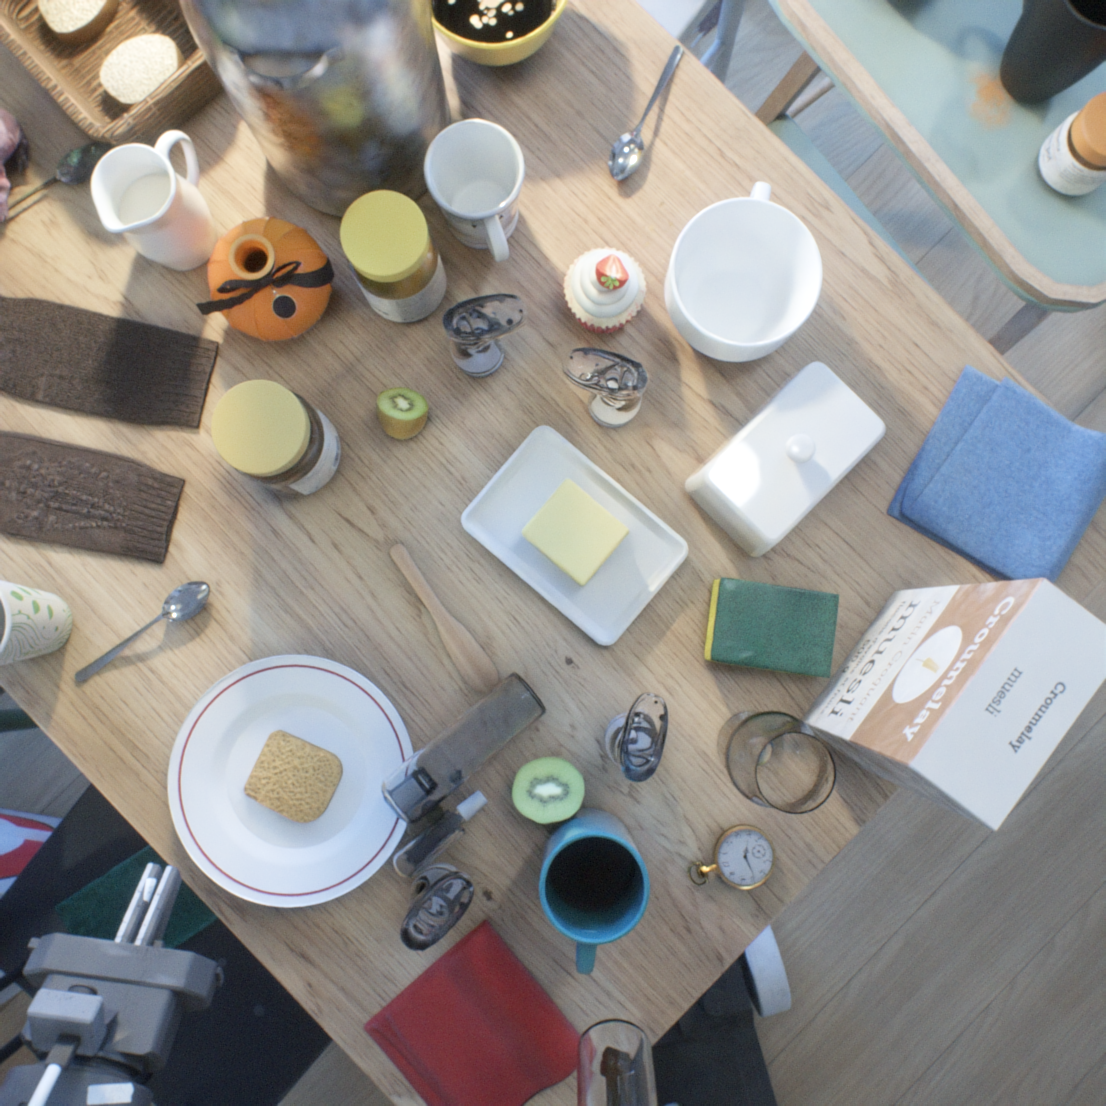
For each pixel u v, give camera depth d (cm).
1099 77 77.7
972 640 55.6
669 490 76.3
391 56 59.6
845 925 147.2
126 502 75.9
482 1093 72.8
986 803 51.9
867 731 60.7
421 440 76.6
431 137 71.9
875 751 57.5
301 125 62.6
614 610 75.0
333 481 76.4
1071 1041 146.0
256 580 75.9
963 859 147.8
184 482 76.2
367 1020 73.6
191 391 76.4
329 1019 73.6
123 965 58.3
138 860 102.8
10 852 131.1
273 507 76.3
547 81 78.6
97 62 77.9
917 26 78.0
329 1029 73.5
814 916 147.3
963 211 75.7
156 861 102.8
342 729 74.4
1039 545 74.4
